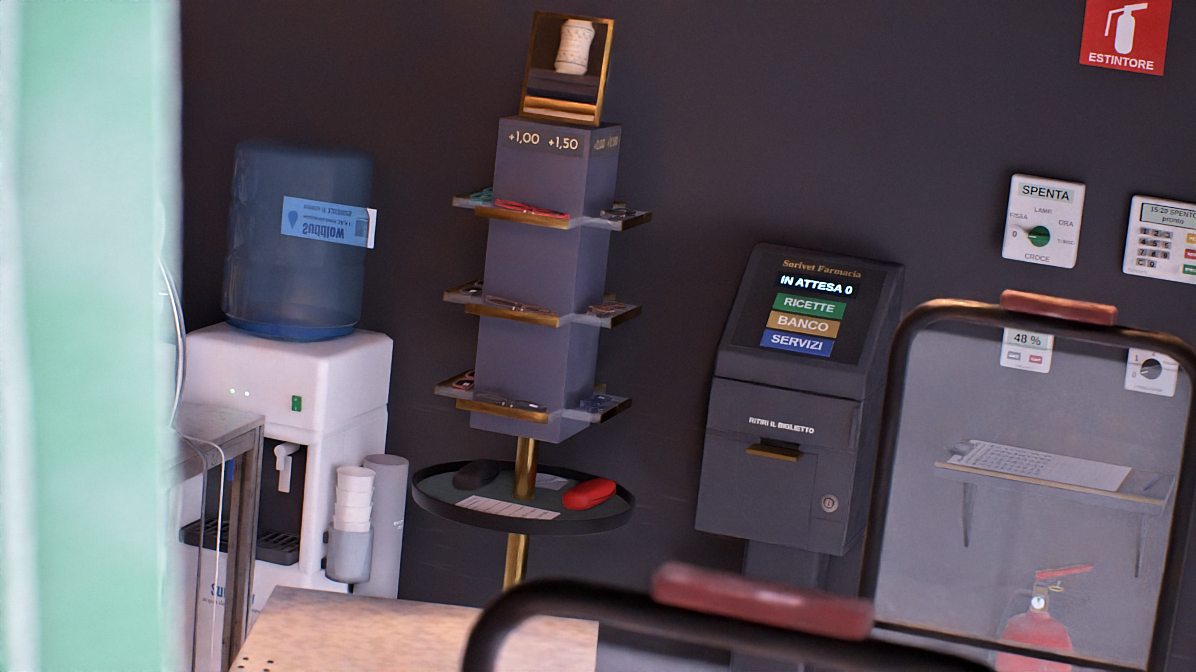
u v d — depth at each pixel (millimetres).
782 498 4056
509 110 4434
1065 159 4106
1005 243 4125
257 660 3106
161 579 576
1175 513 2743
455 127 4475
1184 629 4160
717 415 4072
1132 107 4053
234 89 4617
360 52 4516
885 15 4173
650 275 4392
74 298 568
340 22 4520
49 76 561
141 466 572
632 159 4370
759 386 4039
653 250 4383
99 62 557
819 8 4210
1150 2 4011
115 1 552
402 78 4496
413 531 4633
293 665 3103
